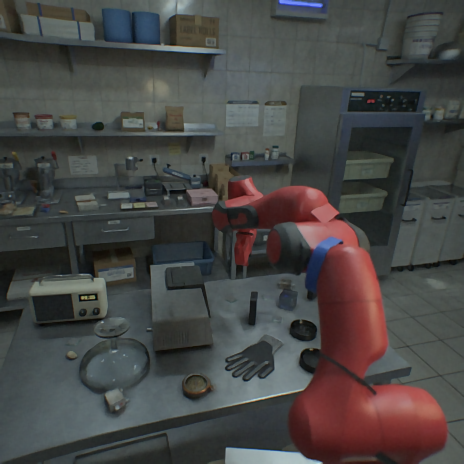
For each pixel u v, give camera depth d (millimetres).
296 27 3135
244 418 1849
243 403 1107
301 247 706
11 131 2631
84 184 3096
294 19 3106
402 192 3175
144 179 2993
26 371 1196
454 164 4177
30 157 2928
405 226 3588
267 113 3338
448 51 3347
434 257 3843
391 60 3412
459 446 2052
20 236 2479
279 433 1779
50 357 1257
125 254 3027
